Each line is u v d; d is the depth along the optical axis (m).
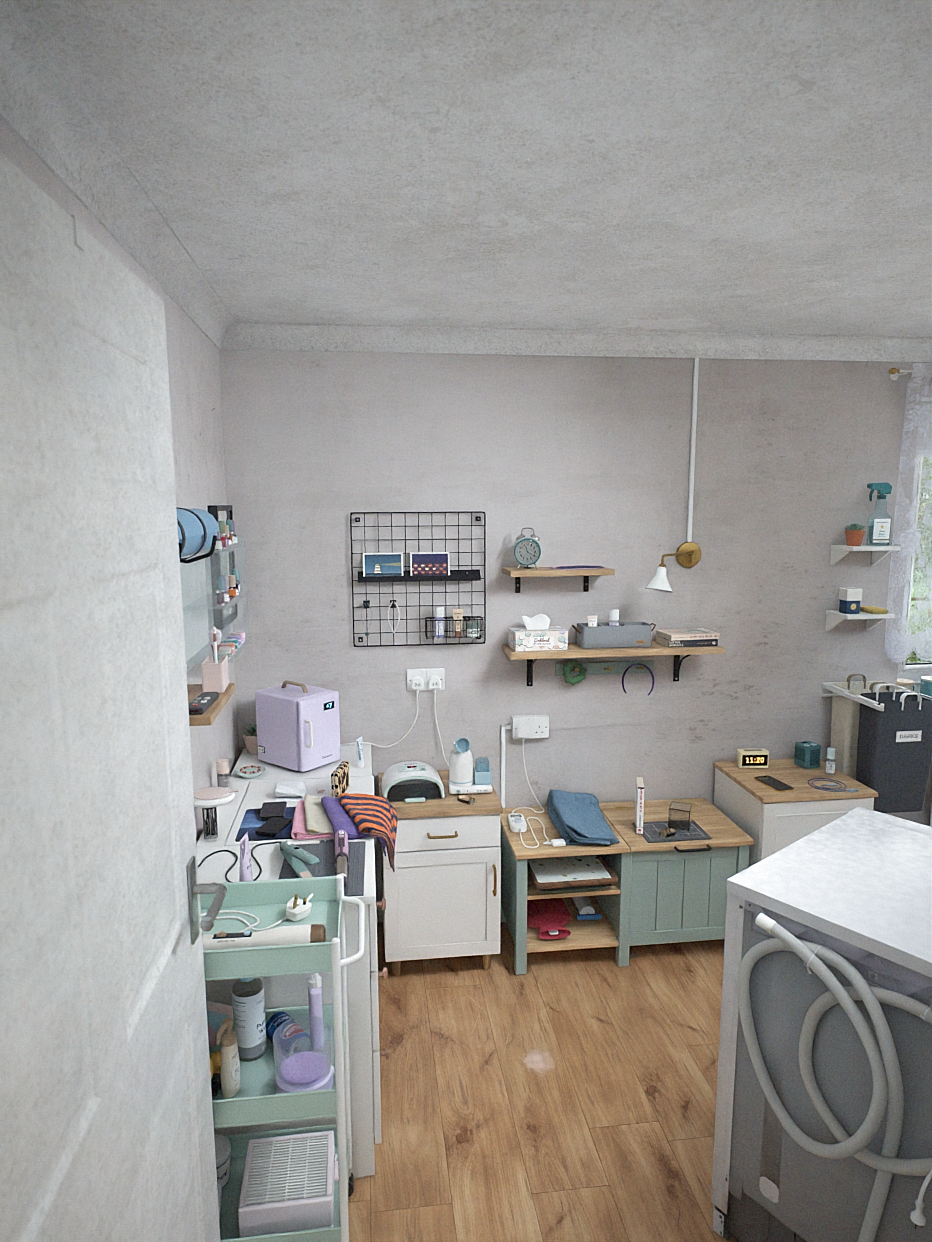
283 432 2.832
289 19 1.010
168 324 2.044
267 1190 1.692
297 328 2.734
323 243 1.880
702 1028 2.523
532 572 2.848
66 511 0.879
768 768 3.134
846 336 2.949
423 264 2.049
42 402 0.822
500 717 3.096
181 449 2.157
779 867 1.732
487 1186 1.944
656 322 2.724
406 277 2.166
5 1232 0.714
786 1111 1.612
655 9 0.993
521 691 3.090
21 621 0.778
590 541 3.031
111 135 1.325
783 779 3.009
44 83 1.135
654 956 2.924
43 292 0.830
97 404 0.984
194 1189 1.399
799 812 2.849
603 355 2.920
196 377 2.376
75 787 0.889
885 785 2.954
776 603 3.163
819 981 1.543
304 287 2.262
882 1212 1.494
